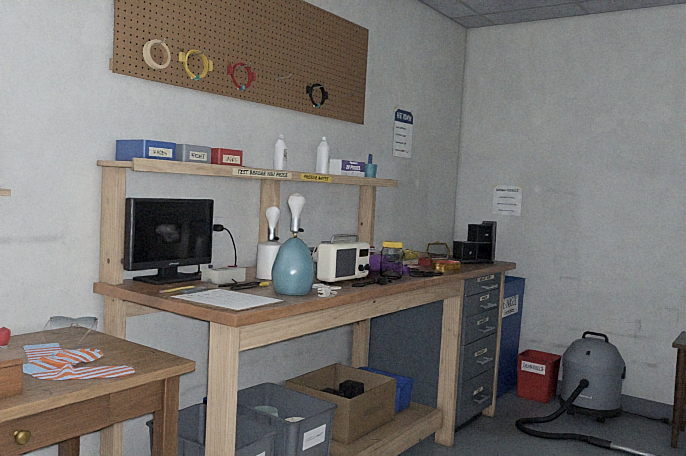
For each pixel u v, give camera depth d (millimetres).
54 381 1496
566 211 3939
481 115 4262
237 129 2601
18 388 1388
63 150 1985
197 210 2297
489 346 3412
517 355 3891
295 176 2605
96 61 2053
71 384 1481
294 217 2079
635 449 3084
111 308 2098
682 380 3181
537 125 4036
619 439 3296
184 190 2398
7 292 1877
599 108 3809
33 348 1758
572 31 3893
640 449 3176
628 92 3710
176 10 2264
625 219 3736
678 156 3562
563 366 3675
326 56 3006
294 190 2936
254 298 1945
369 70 3369
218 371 1794
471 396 3261
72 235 2034
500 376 3857
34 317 1952
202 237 2329
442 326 3086
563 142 3941
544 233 4025
